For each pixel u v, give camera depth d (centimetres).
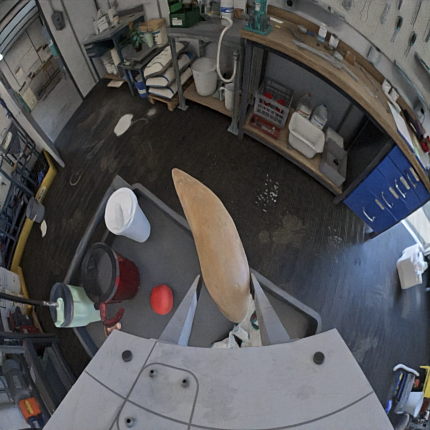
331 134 126.1
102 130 180.4
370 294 98.1
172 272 43.3
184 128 166.5
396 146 52.6
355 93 56.9
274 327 10.2
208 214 18.9
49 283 116.3
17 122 98.0
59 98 258.1
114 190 50.3
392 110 53.9
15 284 97.7
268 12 92.5
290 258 118.5
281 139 135.0
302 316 37.1
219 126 164.7
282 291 36.0
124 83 215.7
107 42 163.1
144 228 42.3
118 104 195.8
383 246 110.4
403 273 88.4
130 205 34.3
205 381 5.4
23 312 92.0
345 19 56.0
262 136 136.6
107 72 219.9
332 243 118.9
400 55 35.4
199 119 169.7
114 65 198.1
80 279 119.0
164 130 167.7
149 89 170.8
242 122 138.7
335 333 6.0
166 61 141.0
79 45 156.5
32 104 291.6
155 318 39.4
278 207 132.7
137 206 36.1
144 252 45.4
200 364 6.2
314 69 66.3
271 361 5.9
